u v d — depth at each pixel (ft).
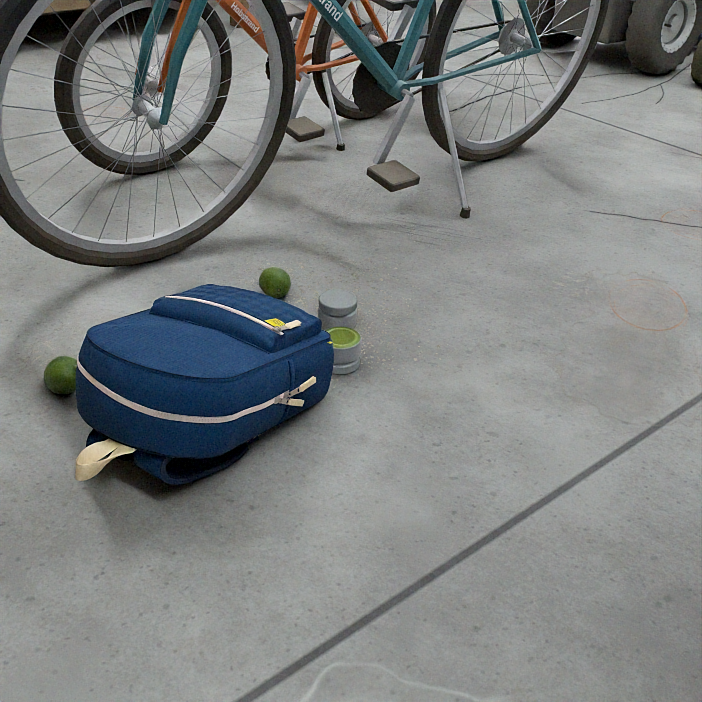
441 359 4.904
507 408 4.529
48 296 5.344
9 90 8.891
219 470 3.970
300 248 6.039
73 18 11.743
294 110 7.494
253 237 6.161
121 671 3.096
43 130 7.902
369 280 5.675
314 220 6.445
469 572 3.555
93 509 3.785
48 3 4.319
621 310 5.459
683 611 3.423
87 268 5.673
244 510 3.814
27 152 7.417
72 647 3.175
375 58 5.972
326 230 6.305
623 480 4.077
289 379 3.990
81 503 3.814
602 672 3.167
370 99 6.473
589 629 3.331
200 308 4.102
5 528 3.669
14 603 3.336
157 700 3.003
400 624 3.318
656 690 3.111
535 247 6.191
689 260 6.103
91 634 3.227
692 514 3.897
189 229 5.829
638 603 3.449
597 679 3.141
